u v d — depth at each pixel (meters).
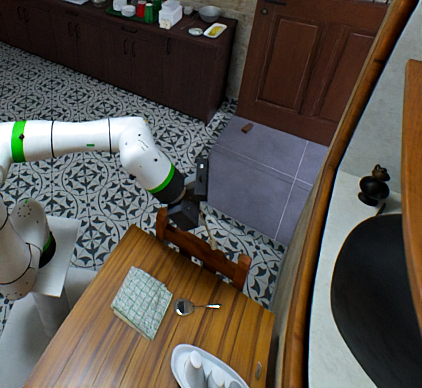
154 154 0.913
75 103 3.138
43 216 1.266
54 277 1.292
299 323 0.653
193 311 1.087
